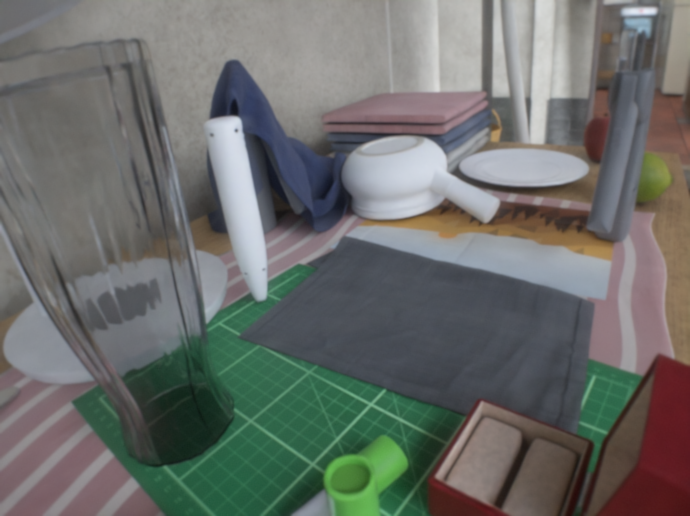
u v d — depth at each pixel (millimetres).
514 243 413
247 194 311
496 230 442
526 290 320
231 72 393
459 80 3293
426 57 1154
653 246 380
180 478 219
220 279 371
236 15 600
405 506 195
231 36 600
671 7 5040
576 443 188
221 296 353
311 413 251
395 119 603
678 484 109
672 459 114
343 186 515
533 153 636
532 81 2931
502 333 292
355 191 484
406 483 205
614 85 325
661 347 267
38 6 312
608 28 5657
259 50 650
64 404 279
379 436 209
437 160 471
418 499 197
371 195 473
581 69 2816
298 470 218
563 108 2993
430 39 1157
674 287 323
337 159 535
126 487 219
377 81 960
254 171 433
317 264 415
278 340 314
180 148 566
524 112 869
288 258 436
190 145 578
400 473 199
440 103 638
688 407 130
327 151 847
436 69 1223
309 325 326
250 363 296
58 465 234
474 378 260
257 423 248
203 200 614
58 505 211
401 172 454
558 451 187
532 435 202
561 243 403
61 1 330
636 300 313
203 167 604
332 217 512
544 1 2665
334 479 163
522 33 2910
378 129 624
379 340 302
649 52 5520
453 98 670
